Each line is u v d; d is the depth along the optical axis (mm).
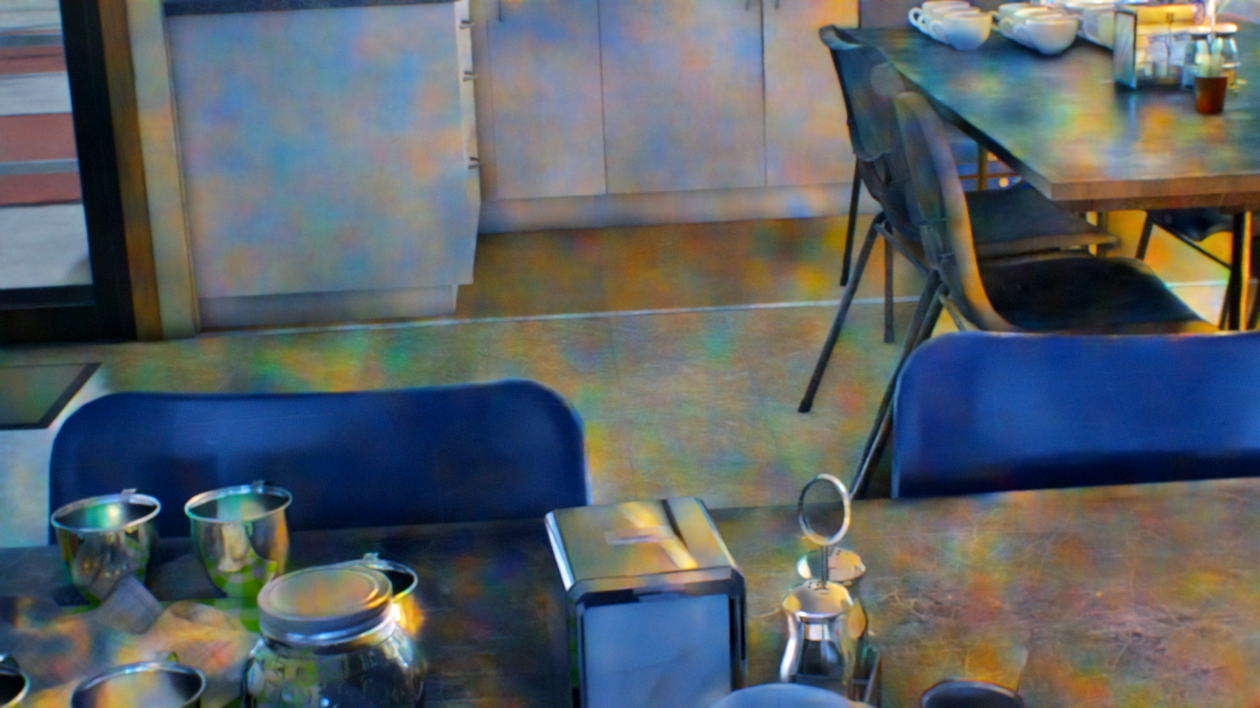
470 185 4995
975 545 1384
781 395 4128
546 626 1279
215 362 4549
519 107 5624
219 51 4615
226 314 4849
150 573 1335
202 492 1546
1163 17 3301
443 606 1318
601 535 1049
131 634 1203
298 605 1034
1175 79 3336
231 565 1320
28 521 3569
